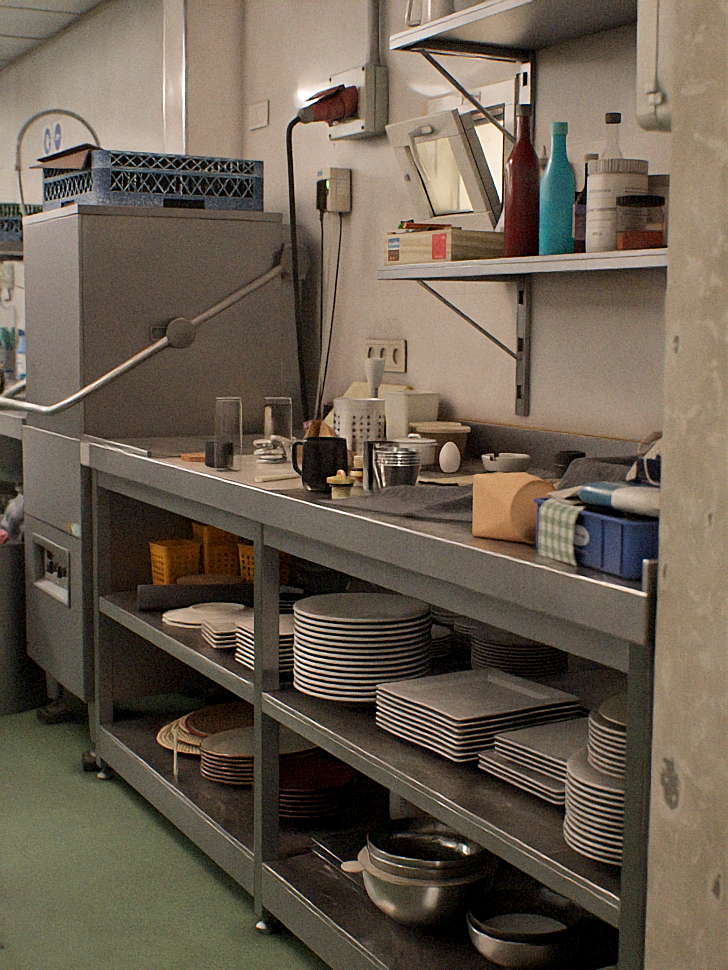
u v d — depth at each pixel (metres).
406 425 3.490
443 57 3.502
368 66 3.717
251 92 4.557
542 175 2.630
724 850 1.620
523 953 2.347
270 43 4.410
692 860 1.670
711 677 1.627
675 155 1.641
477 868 2.551
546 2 2.670
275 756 2.880
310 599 2.843
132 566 3.936
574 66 3.030
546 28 2.908
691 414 1.637
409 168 3.473
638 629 1.736
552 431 3.146
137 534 3.933
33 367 4.257
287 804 3.063
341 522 2.446
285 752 3.382
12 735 4.296
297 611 2.723
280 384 4.104
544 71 3.128
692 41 1.606
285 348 4.119
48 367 4.107
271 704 2.808
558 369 3.134
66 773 3.941
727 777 1.611
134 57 5.553
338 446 2.688
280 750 3.398
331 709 2.722
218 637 3.161
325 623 2.664
